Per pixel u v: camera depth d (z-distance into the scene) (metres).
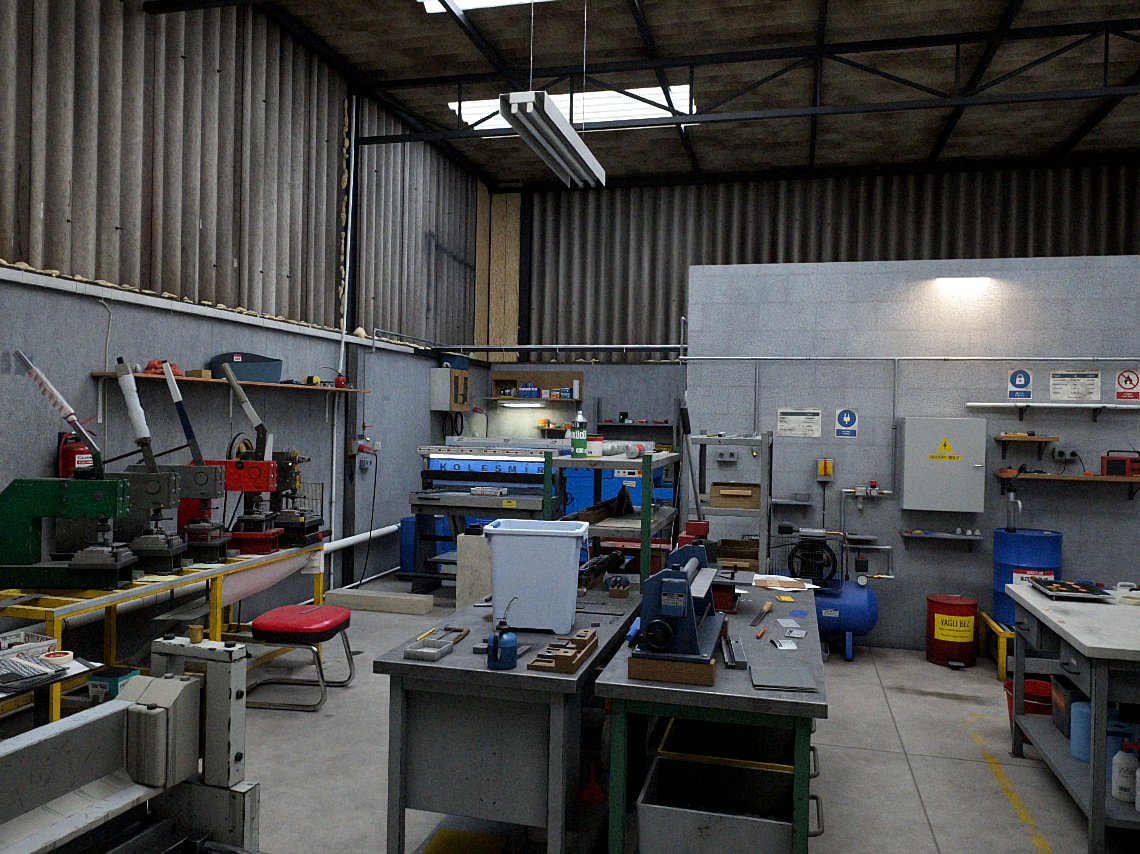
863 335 6.114
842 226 10.104
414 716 2.555
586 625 2.974
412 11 6.445
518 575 2.848
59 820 1.204
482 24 6.664
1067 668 3.256
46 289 4.539
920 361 6.021
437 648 2.633
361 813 3.407
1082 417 5.771
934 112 8.340
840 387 6.152
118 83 5.038
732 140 9.324
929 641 5.742
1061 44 6.795
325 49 7.003
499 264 11.115
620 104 8.254
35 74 4.501
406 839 3.206
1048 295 5.822
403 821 2.547
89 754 1.272
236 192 6.194
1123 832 3.375
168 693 1.360
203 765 1.406
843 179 10.101
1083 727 3.566
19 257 4.475
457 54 7.263
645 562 3.553
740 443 4.066
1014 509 5.644
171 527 5.496
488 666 2.464
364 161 7.933
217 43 5.894
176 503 4.345
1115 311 5.723
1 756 1.140
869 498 6.104
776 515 6.259
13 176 4.385
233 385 4.970
